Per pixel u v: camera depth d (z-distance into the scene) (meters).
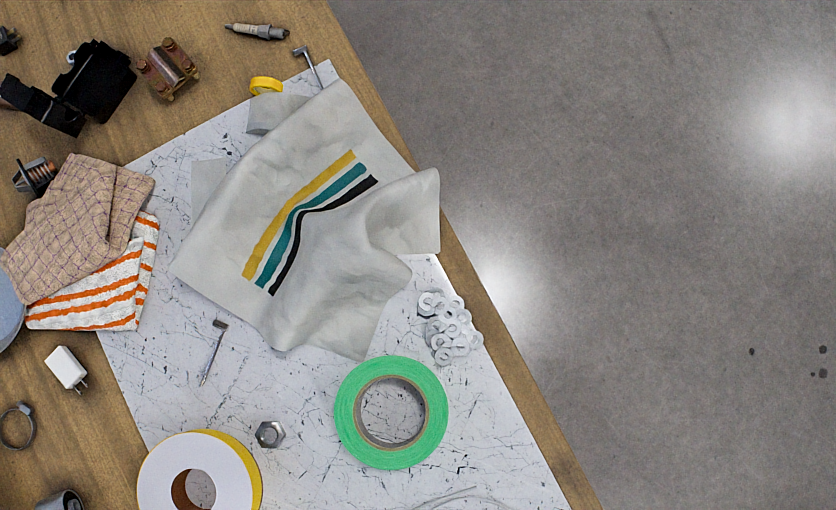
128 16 0.843
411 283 0.782
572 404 1.601
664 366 1.613
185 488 0.747
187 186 0.803
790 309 1.631
